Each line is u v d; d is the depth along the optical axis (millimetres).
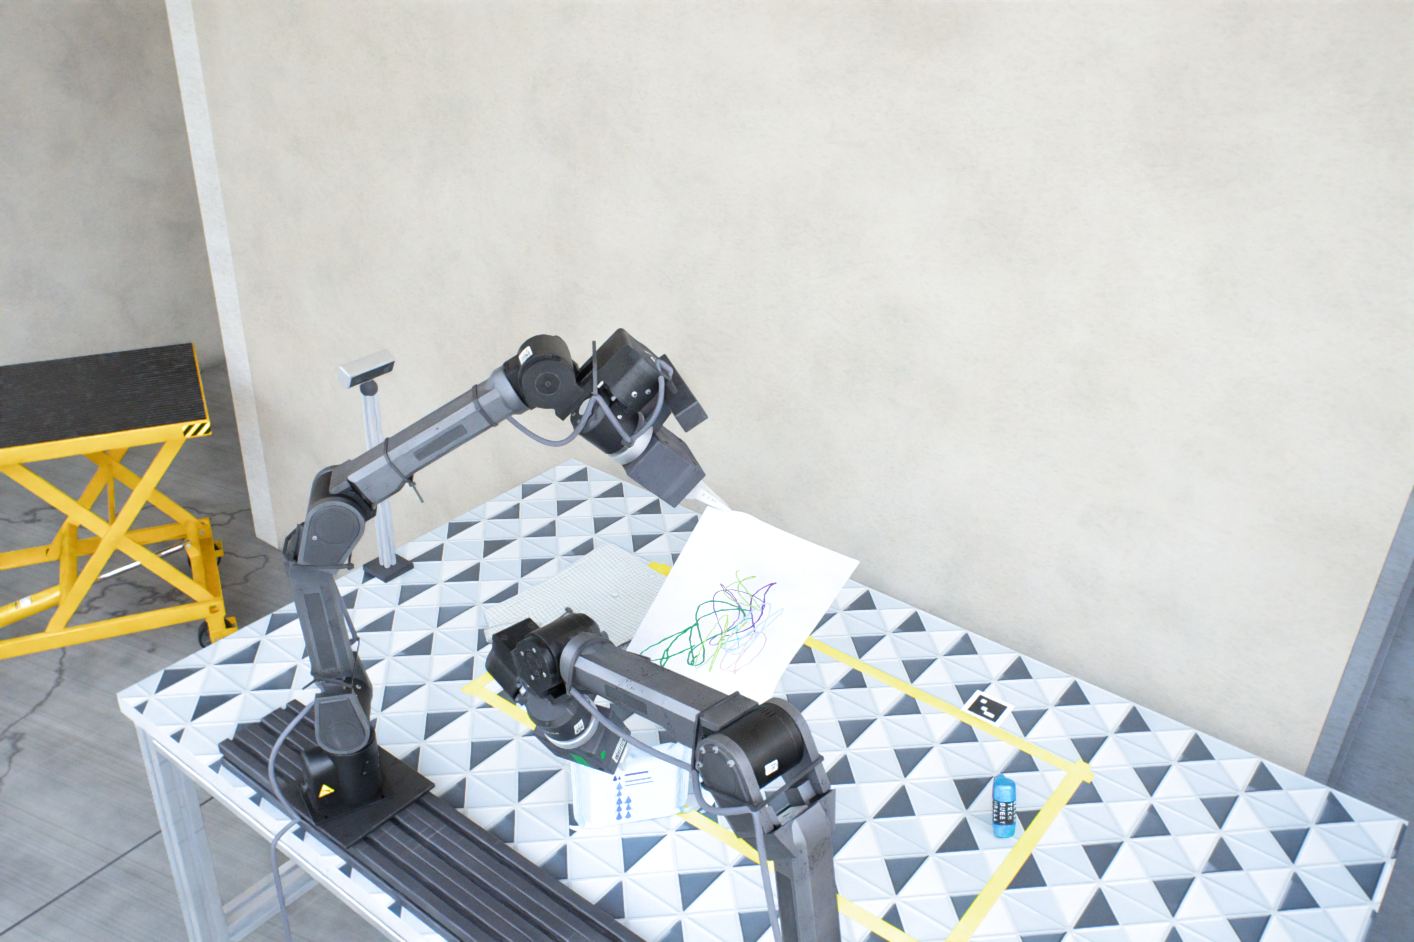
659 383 1260
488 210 2317
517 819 1517
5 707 2712
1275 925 1415
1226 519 1672
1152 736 1702
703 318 2099
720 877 1448
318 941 2193
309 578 1301
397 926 1390
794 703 1735
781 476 2129
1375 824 1566
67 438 2514
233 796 1561
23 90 3524
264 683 1729
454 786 1564
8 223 3609
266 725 1600
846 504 2065
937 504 1953
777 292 1983
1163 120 1523
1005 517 1885
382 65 2341
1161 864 1492
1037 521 1853
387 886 1397
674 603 1499
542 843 1484
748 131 1898
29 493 3528
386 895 1405
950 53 1655
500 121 2210
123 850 2362
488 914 1337
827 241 1888
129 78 3769
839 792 1581
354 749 1410
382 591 1939
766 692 1586
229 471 3686
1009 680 1800
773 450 2117
